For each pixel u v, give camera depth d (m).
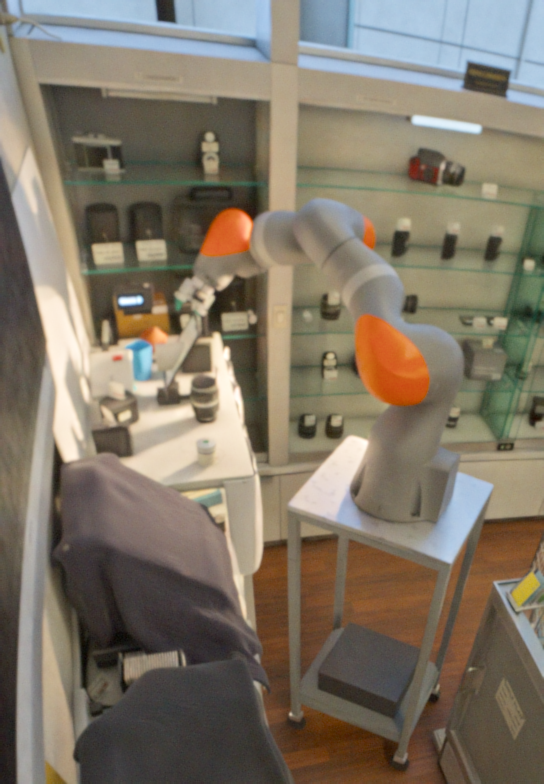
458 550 1.548
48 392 0.832
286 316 1.970
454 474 1.547
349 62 1.550
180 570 1.249
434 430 1.425
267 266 1.463
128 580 1.166
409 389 1.277
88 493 1.153
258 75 1.363
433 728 2.486
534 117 1.641
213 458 1.462
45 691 0.969
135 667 1.194
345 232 1.242
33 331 0.740
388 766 2.361
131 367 1.507
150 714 0.971
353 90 1.456
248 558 1.679
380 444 1.437
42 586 0.691
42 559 0.707
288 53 1.342
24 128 1.227
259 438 2.536
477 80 1.549
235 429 1.574
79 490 1.150
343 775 2.307
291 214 1.348
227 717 1.070
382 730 2.199
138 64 1.265
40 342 0.780
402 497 1.520
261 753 1.117
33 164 1.254
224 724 1.064
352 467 1.655
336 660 2.174
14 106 1.148
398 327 1.239
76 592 1.162
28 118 1.273
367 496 1.537
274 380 2.159
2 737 0.463
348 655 2.195
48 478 0.789
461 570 1.969
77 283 1.632
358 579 2.840
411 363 1.242
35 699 0.594
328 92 1.443
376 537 1.527
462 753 2.162
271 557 2.821
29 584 0.630
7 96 1.093
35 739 0.570
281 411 2.276
